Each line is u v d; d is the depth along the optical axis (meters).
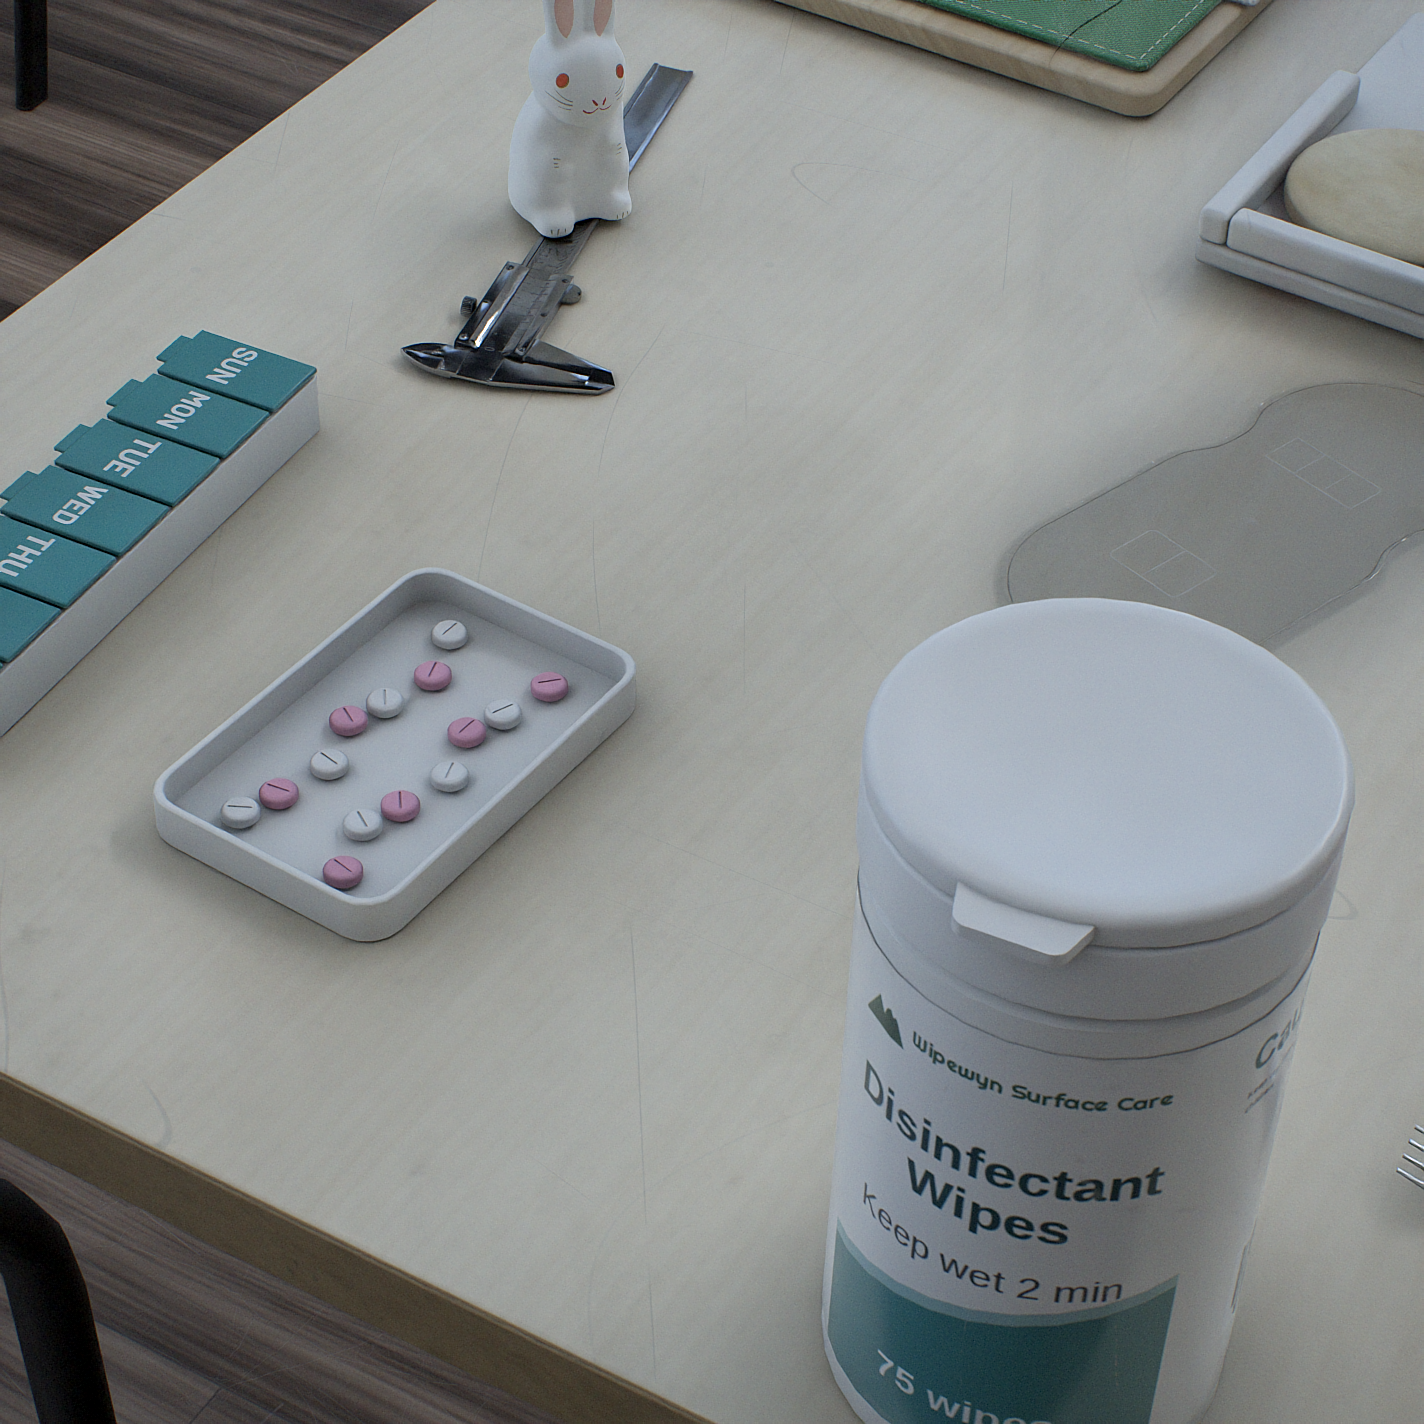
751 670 1.025
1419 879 0.961
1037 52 1.306
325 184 1.238
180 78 2.747
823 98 1.299
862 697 1.017
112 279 1.185
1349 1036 0.911
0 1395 1.701
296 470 1.099
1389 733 1.011
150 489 1.044
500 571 1.060
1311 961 0.714
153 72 2.754
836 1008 0.914
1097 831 0.675
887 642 1.038
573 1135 0.874
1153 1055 0.683
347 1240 0.845
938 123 1.287
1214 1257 0.746
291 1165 0.863
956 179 1.255
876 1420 0.795
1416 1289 0.842
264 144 1.260
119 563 1.022
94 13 2.829
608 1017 0.908
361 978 0.917
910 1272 0.751
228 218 1.218
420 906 0.936
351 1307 0.860
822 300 1.187
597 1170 0.865
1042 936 0.652
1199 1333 0.765
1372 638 1.047
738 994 0.917
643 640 1.035
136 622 1.035
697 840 0.965
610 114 1.185
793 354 1.160
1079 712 0.703
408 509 1.084
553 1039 0.901
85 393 1.129
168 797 0.960
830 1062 0.898
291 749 0.984
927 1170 0.726
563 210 1.205
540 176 1.196
